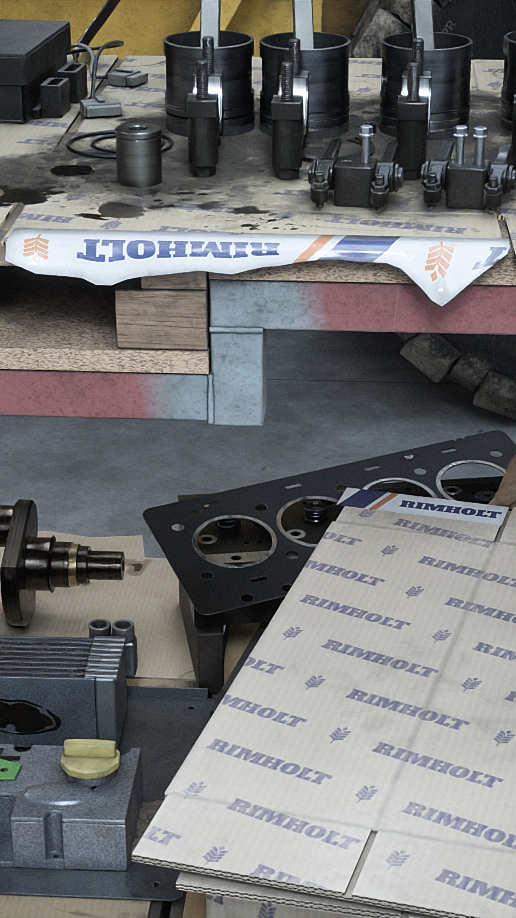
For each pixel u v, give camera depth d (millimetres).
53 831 1957
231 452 3339
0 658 2161
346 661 1795
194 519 2302
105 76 2075
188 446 3365
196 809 1568
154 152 1666
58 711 2129
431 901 1452
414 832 1536
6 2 3385
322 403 3552
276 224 1566
